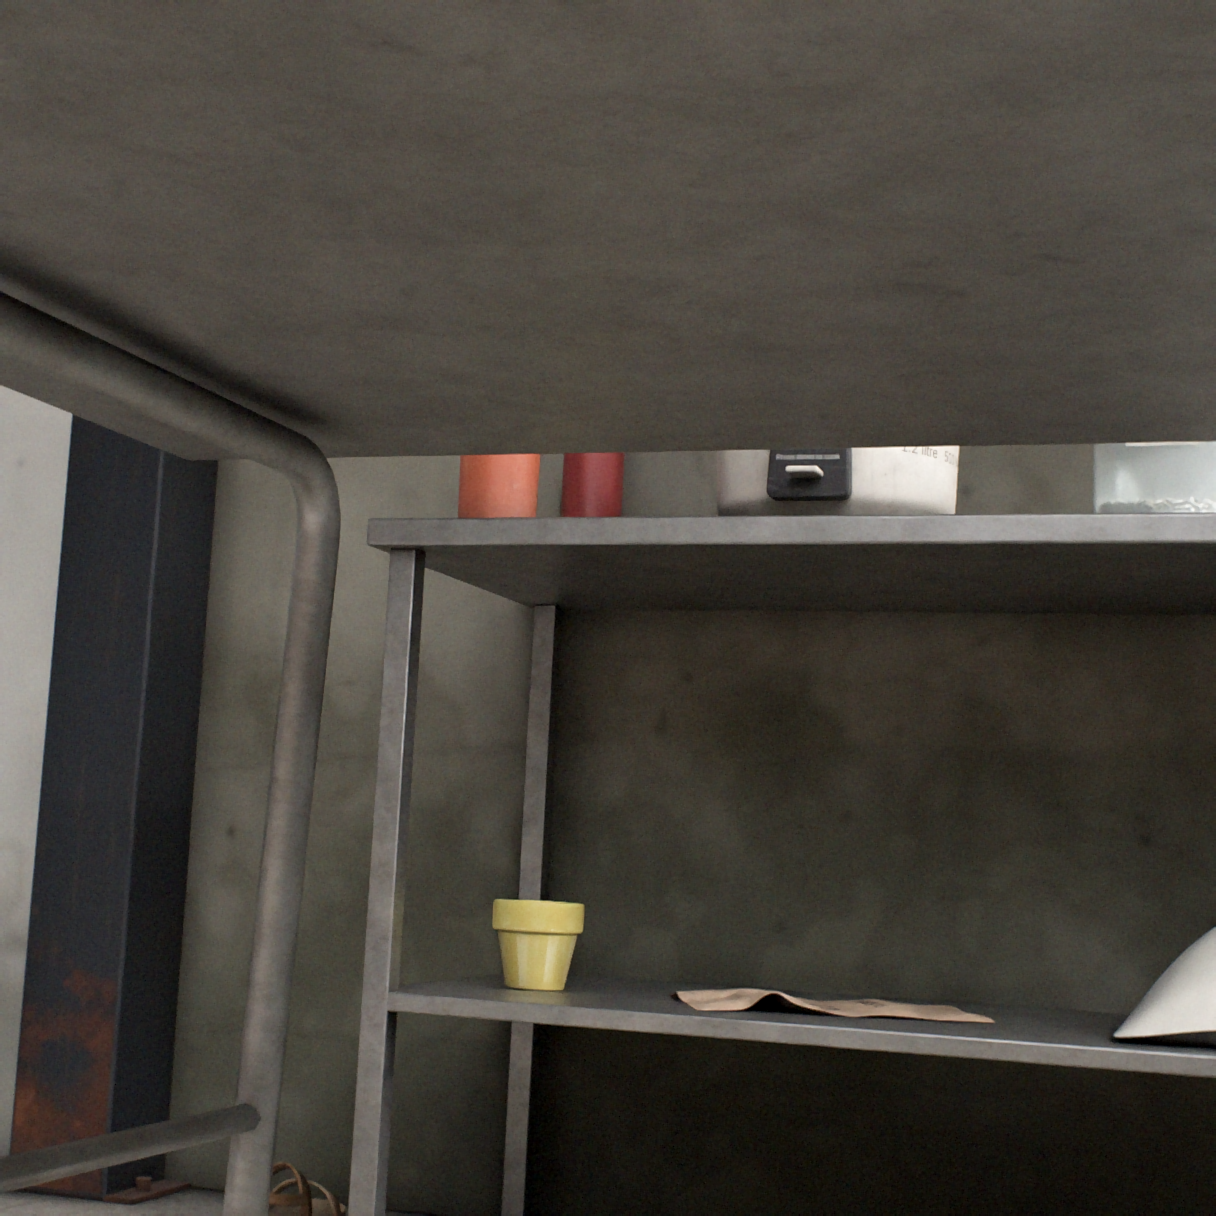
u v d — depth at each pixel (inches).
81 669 102.71
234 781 105.62
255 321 34.86
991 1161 90.64
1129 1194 88.56
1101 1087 89.56
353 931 102.25
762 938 95.41
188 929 105.29
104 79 23.92
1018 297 31.09
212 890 105.15
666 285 31.40
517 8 21.31
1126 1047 71.40
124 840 100.54
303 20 21.90
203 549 106.96
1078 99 23.04
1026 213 27.11
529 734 98.54
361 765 103.38
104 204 28.73
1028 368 35.44
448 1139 99.08
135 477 103.25
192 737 106.00
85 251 31.13
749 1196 93.93
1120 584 82.66
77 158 26.81
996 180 25.88
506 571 87.97
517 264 30.67
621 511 95.53
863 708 95.37
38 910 101.58
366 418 42.43
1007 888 92.07
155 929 102.57
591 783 99.23
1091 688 92.09
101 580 103.06
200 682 106.77
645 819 98.08
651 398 39.24
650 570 85.43
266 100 24.34
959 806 93.28
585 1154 96.74
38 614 110.95
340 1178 100.63
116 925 100.02
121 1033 99.55
